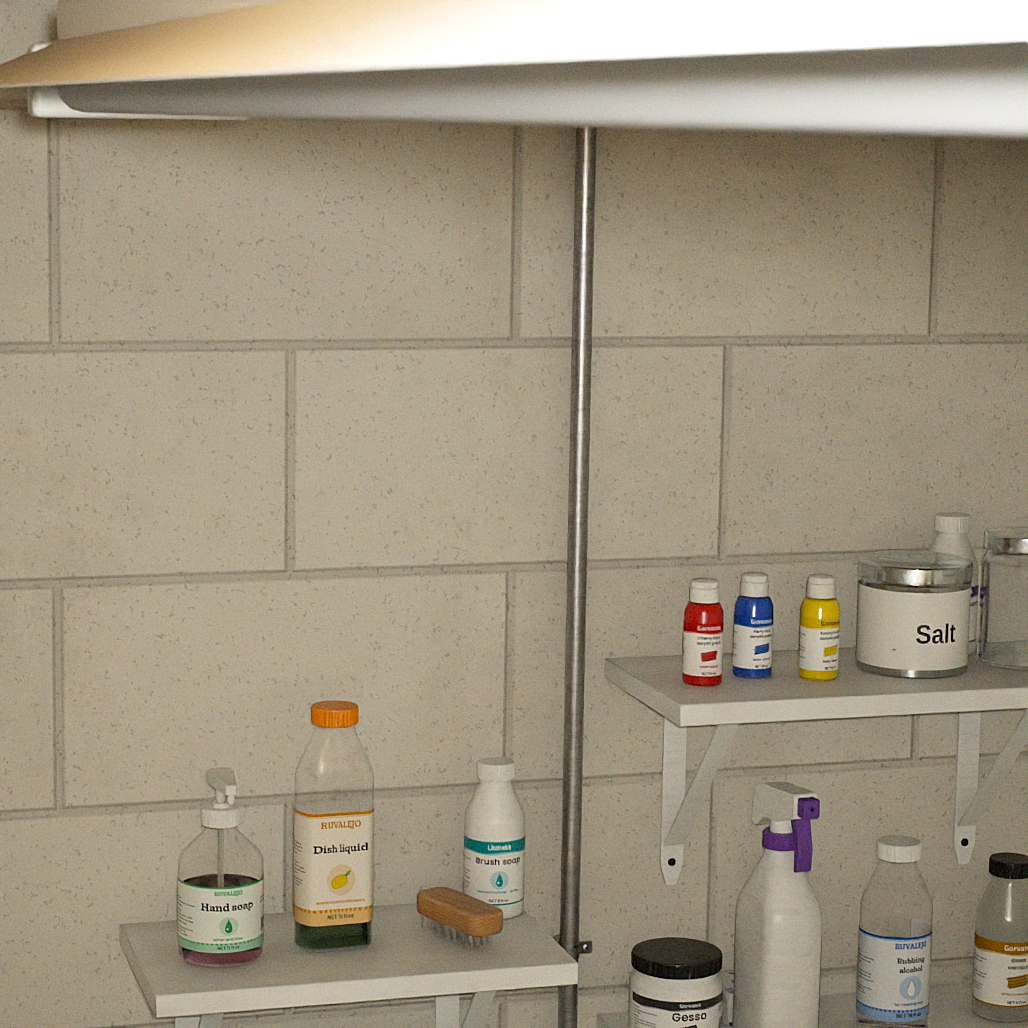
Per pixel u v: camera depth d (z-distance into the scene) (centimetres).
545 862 243.5
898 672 235.2
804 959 234.4
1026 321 249.0
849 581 247.9
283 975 219.5
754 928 235.9
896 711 229.0
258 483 230.4
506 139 232.1
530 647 239.9
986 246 246.7
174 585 229.7
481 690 239.2
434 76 62.5
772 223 240.3
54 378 224.1
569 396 237.3
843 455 245.8
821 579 232.7
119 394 225.8
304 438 231.0
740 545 244.2
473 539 236.8
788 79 42.2
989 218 246.3
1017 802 256.5
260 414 229.6
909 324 245.7
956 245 245.8
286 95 79.0
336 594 233.9
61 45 121.6
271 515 231.2
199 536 229.7
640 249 237.1
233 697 232.7
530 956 225.5
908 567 233.9
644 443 240.0
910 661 234.8
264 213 227.0
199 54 70.4
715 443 242.0
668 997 235.1
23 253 221.8
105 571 227.8
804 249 241.6
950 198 244.9
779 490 244.5
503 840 234.2
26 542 225.5
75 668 228.3
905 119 39.3
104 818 231.1
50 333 223.4
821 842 251.2
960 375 247.9
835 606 233.1
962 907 256.5
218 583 230.8
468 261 232.8
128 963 233.7
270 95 81.3
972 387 248.5
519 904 236.4
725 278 239.8
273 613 232.6
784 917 233.5
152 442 227.3
